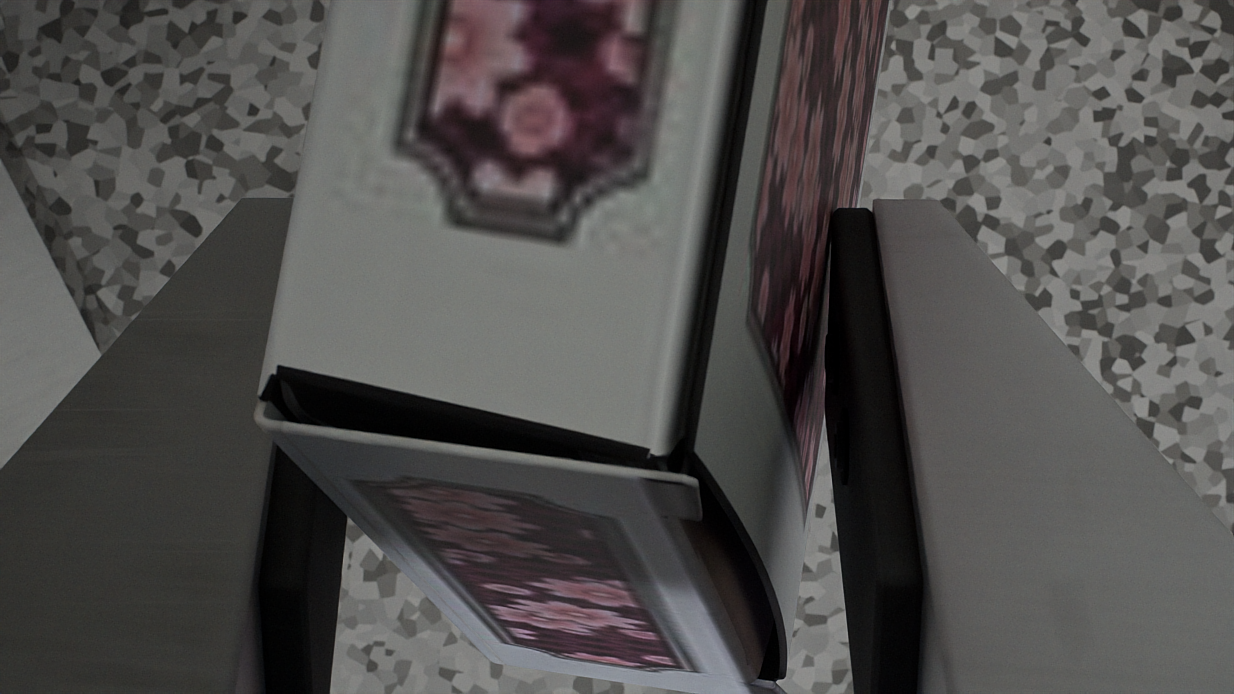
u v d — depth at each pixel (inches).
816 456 7.47
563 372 5.19
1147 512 5.83
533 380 5.19
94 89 18.04
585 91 5.27
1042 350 6.28
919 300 6.43
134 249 17.93
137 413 6.01
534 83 5.28
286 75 18.11
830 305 6.83
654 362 5.17
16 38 18.05
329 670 6.19
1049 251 18.24
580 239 5.22
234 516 5.74
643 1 5.29
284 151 18.05
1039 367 6.23
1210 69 18.44
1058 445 6.00
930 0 18.39
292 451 5.40
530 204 5.25
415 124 5.30
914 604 5.76
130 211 17.96
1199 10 18.48
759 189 5.51
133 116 18.03
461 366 5.21
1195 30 18.46
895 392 6.22
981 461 5.95
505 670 17.74
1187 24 18.46
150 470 5.85
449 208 5.26
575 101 5.27
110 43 18.08
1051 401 6.13
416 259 5.25
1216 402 18.18
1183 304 18.24
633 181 5.23
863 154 7.57
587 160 5.25
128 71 18.06
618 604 6.50
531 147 5.26
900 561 5.77
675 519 5.50
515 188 5.25
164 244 17.94
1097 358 18.17
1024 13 18.41
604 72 5.27
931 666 5.62
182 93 18.06
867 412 6.15
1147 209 18.31
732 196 5.27
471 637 7.34
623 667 7.44
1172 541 5.75
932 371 6.21
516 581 6.41
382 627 17.73
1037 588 5.62
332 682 17.68
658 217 5.21
